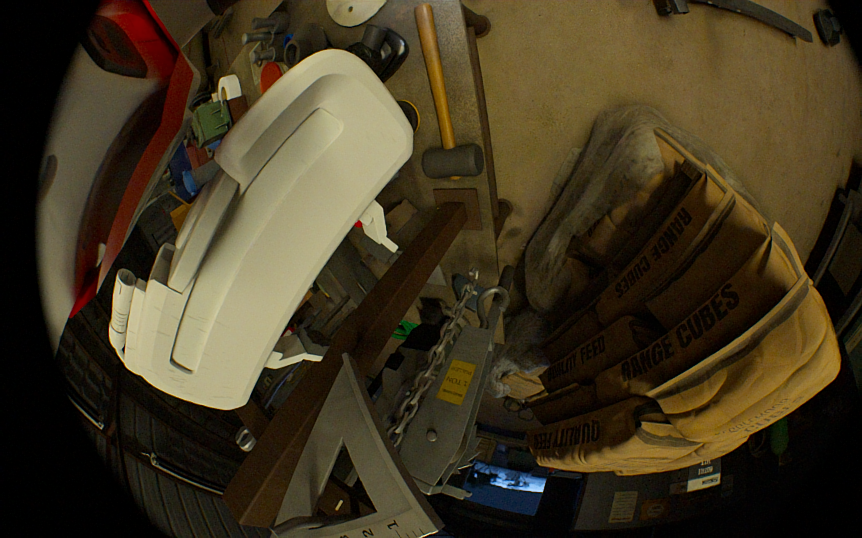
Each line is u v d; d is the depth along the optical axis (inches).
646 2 20.84
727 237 12.39
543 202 51.00
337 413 6.08
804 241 20.44
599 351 24.80
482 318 14.72
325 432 5.41
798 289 4.03
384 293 12.08
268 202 2.97
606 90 33.74
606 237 32.51
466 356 11.91
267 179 2.84
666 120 31.55
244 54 18.26
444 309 29.51
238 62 19.31
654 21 22.38
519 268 63.90
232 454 64.96
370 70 3.18
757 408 4.27
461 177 17.52
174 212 35.56
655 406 13.95
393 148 4.42
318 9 13.39
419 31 12.48
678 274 17.31
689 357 12.03
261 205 2.89
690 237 17.46
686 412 9.28
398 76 15.75
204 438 52.10
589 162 42.44
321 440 5.14
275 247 3.21
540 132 42.95
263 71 15.43
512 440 161.32
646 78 29.26
